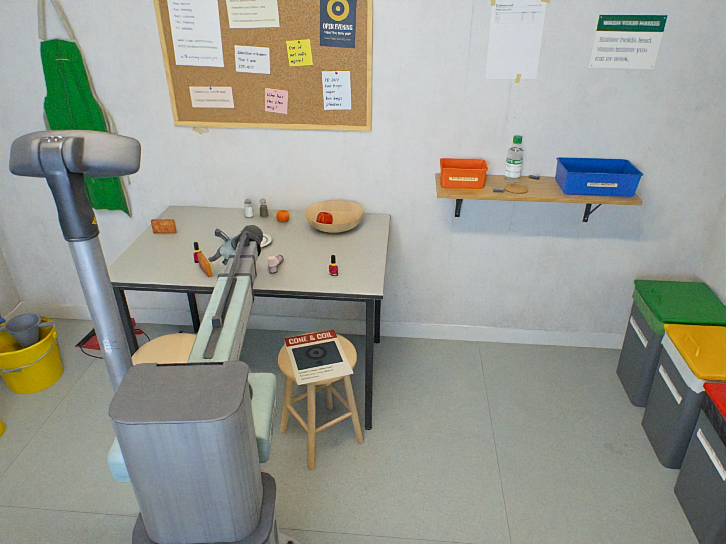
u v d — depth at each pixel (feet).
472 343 9.559
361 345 9.497
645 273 8.702
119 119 8.144
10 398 8.324
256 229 6.022
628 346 8.393
